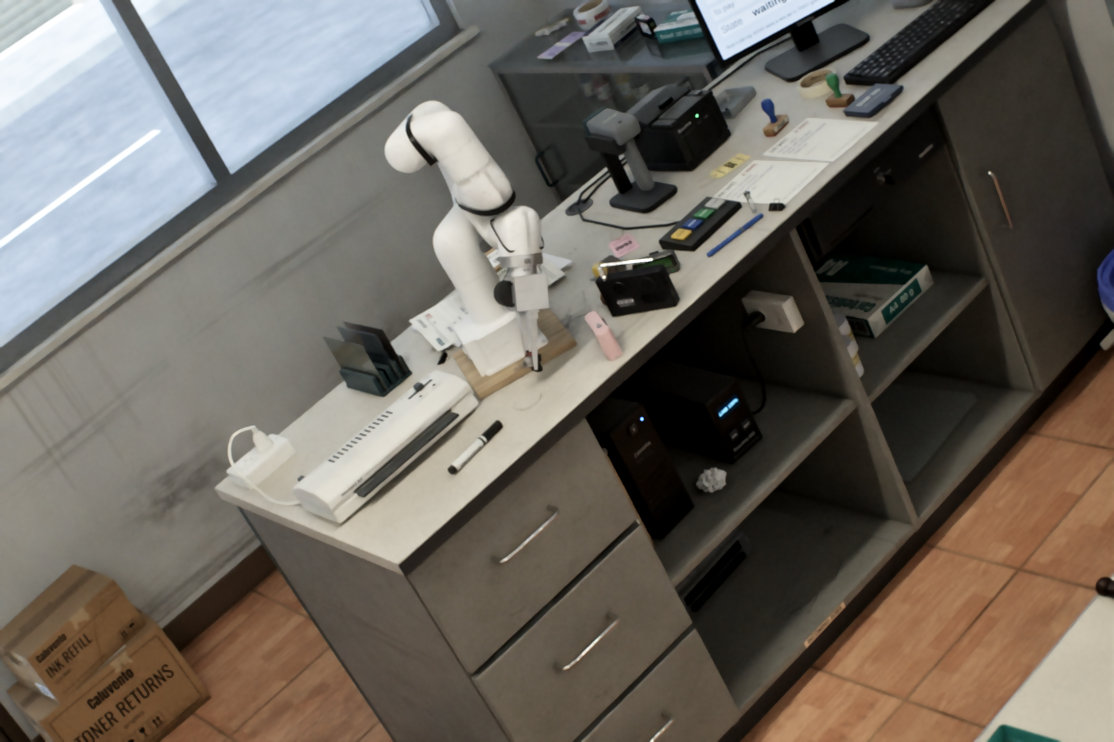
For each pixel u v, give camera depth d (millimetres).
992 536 3732
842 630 3688
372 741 4089
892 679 3503
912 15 3890
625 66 4534
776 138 3649
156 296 4639
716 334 3809
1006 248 3754
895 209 3872
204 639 4812
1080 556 3552
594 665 3199
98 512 4618
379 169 5003
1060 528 3653
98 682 4349
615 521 3183
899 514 3733
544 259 3617
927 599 3658
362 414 3415
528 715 3122
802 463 3891
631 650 3249
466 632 3014
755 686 3514
